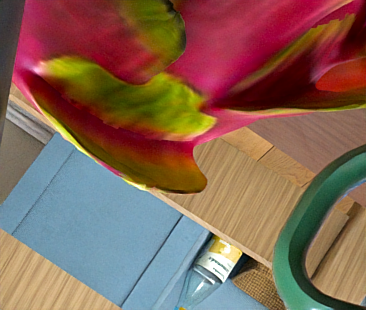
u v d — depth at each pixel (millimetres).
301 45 175
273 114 172
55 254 2664
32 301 537
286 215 546
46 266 541
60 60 176
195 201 549
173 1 162
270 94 185
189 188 176
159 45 151
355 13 179
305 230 256
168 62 156
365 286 531
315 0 158
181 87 176
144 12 144
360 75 214
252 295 3136
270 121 379
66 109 184
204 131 194
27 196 2680
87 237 2689
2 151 3170
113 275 2677
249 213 547
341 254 532
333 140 360
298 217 257
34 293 538
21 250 541
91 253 2681
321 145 371
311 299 247
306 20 165
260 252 542
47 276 540
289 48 173
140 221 2725
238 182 551
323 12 163
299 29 168
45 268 540
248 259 3179
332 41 181
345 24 179
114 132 190
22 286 538
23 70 182
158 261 2699
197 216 547
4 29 106
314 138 369
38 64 181
